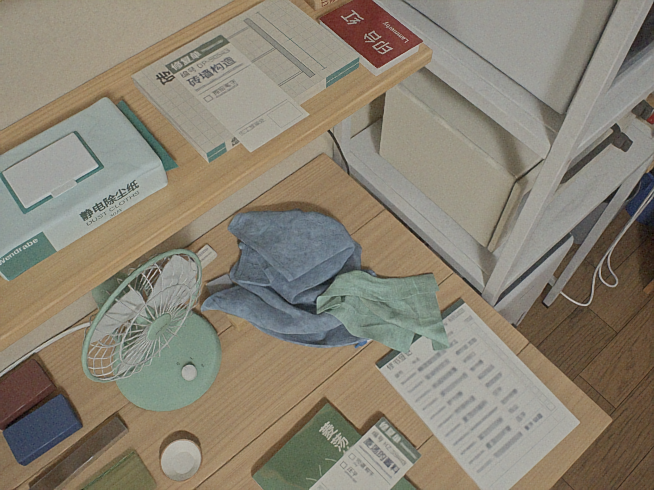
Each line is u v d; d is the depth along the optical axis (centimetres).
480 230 102.8
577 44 65.9
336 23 72.5
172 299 83.4
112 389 94.3
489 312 100.9
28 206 56.2
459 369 95.4
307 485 85.8
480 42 77.0
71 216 56.9
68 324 99.4
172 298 83.3
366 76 70.4
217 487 87.4
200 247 106.6
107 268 58.5
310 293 99.2
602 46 59.4
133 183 59.3
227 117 65.2
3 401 90.7
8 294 56.9
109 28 67.8
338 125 111.0
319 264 102.1
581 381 172.3
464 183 98.5
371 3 74.3
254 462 89.2
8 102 65.3
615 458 161.9
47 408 90.2
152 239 60.3
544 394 93.5
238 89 67.1
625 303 184.0
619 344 177.7
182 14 73.3
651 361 175.1
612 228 196.9
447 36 82.3
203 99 66.4
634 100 77.2
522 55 72.9
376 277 103.9
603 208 174.0
